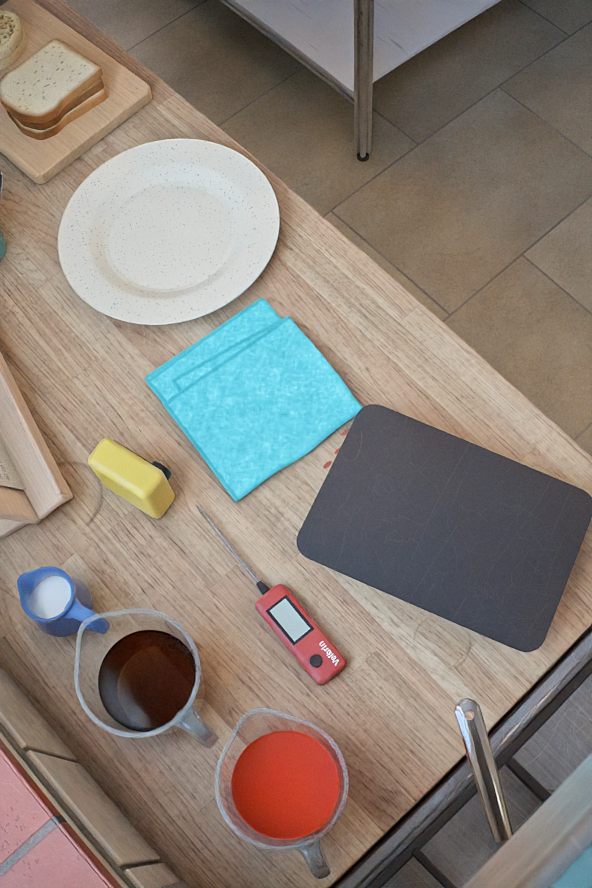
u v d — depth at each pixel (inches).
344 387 40.64
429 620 37.76
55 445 40.08
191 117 46.30
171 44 94.49
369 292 42.83
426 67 93.59
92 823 29.26
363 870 35.53
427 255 85.54
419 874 35.94
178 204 44.18
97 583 38.05
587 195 88.28
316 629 36.93
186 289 42.35
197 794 35.29
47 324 42.10
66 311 42.34
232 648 37.25
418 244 85.94
